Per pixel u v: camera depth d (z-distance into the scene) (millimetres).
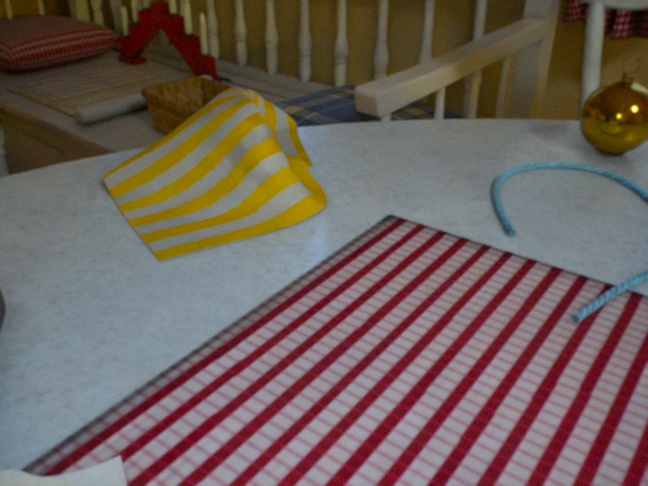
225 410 278
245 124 457
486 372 302
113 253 398
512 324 333
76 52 1899
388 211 451
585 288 363
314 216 443
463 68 1026
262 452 258
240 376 297
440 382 295
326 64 1800
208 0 1810
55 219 438
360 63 1720
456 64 1006
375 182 493
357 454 258
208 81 1464
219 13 2012
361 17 1663
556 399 286
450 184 491
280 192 438
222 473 249
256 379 296
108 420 273
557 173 510
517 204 461
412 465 254
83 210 450
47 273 378
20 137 1671
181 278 374
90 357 312
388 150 552
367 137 579
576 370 303
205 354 311
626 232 425
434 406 282
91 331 330
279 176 439
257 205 439
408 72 966
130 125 1461
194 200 452
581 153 548
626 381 296
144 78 1782
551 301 352
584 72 789
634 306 348
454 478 249
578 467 254
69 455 256
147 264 387
